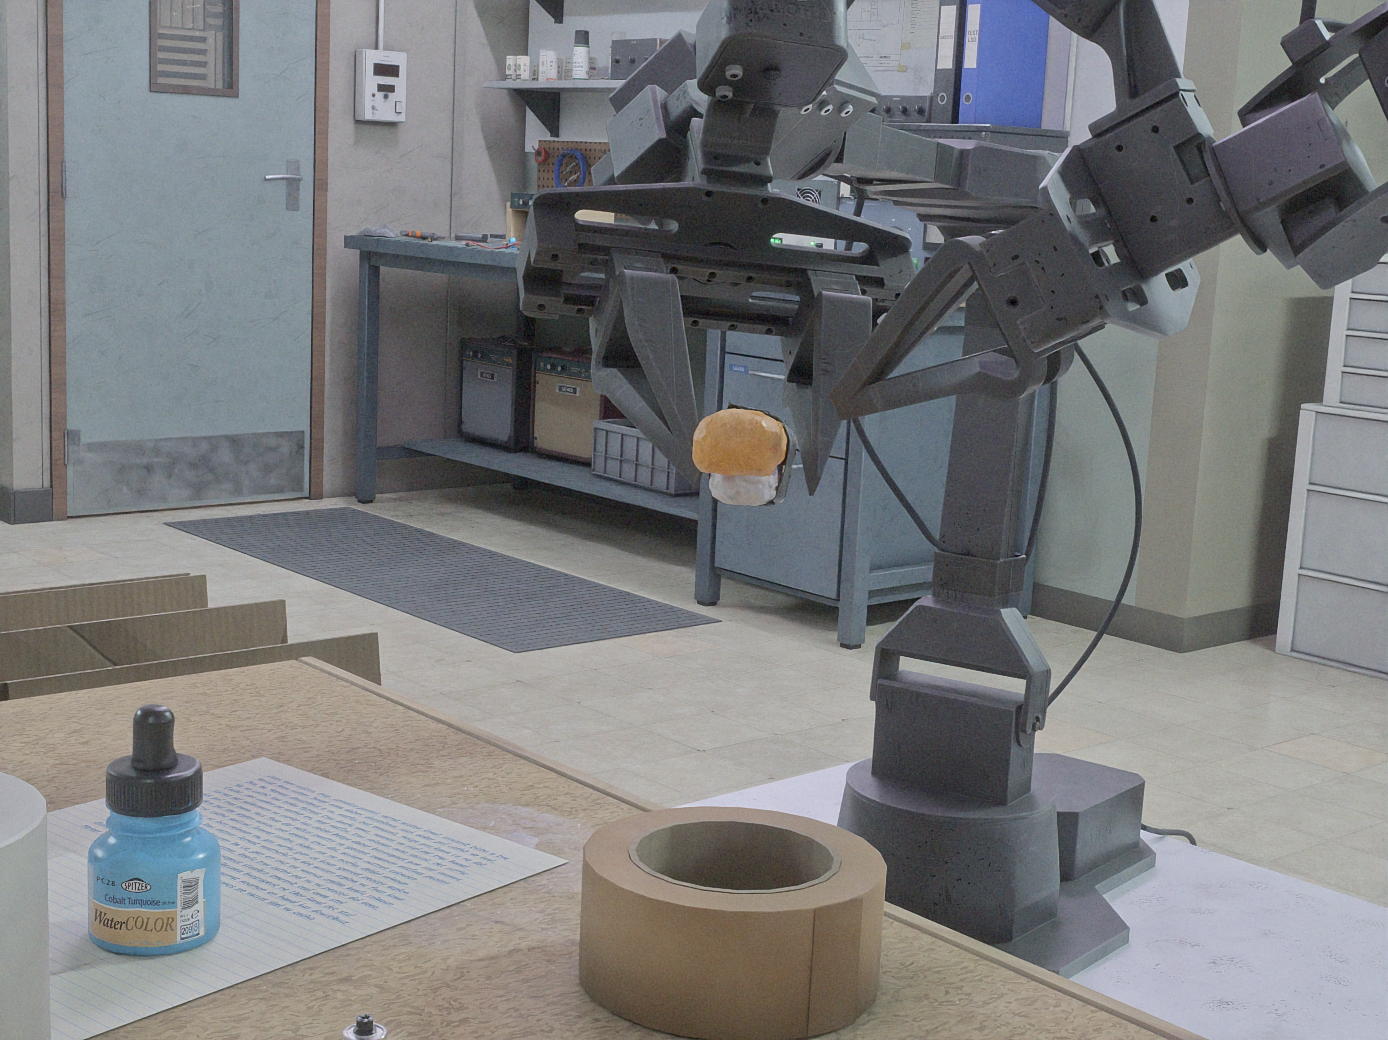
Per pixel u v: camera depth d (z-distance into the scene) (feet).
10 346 18.322
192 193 19.242
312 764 3.235
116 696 3.578
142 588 5.387
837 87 2.744
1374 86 1.875
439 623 15.389
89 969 2.383
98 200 18.625
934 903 3.582
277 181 19.826
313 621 15.310
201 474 19.806
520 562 17.900
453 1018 2.302
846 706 13.586
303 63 19.799
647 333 2.230
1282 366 15.904
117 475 19.211
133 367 19.138
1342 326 15.172
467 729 3.471
